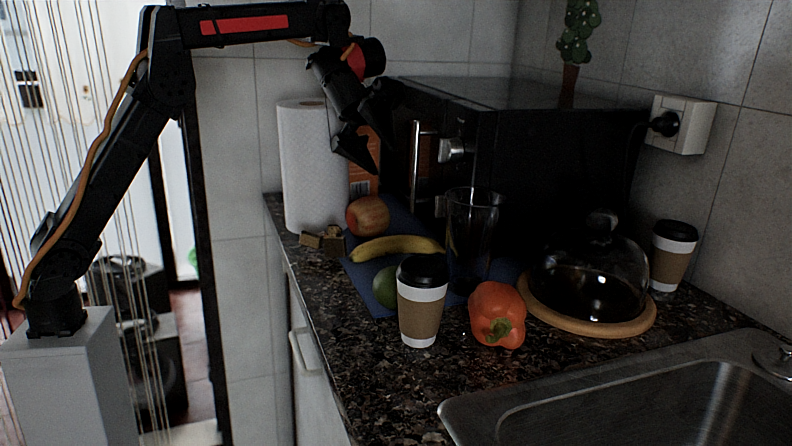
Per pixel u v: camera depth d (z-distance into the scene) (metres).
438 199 0.839
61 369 0.668
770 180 0.717
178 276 2.573
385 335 0.672
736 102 0.751
